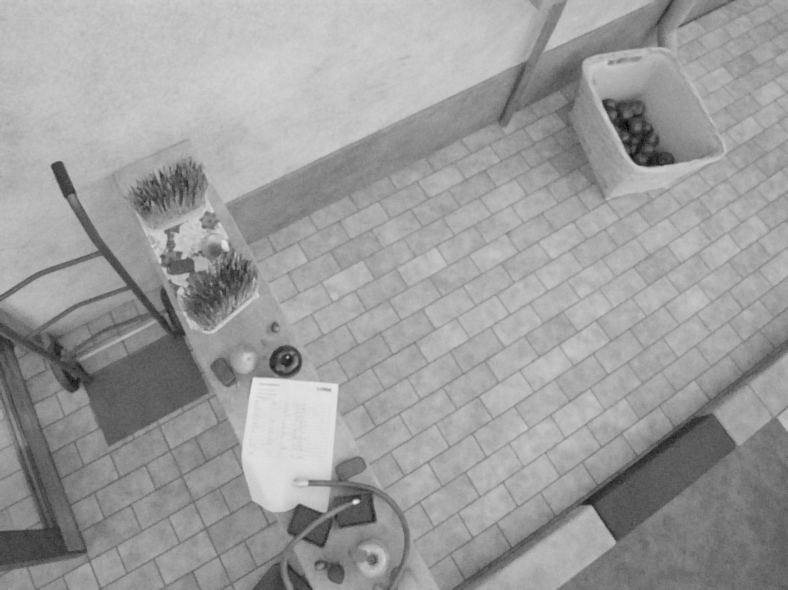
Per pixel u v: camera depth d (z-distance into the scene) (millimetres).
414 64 2167
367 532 1386
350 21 1779
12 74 1303
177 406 2339
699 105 2655
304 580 2103
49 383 2358
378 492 1413
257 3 1524
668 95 2780
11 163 1519
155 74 1539
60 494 2121
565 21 2512
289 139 2140
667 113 2795
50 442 2263
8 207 1647
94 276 2199
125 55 1434
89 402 2335
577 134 2953
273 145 2117
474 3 2044
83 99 1476
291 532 1367
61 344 2427
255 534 2162
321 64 1878
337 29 1778
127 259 2225
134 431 2291
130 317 2489
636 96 2957
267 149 2118
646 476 2181
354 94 2122
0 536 1565
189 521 2170
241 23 1553
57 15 1245
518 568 2036
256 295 1619
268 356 1555
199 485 2225
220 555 2127
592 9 2552
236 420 1483
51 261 1973
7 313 2077
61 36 1293
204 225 1700
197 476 2238
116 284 2337
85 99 1480
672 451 2222
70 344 2429
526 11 2273
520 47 2493
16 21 1204
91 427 2295
